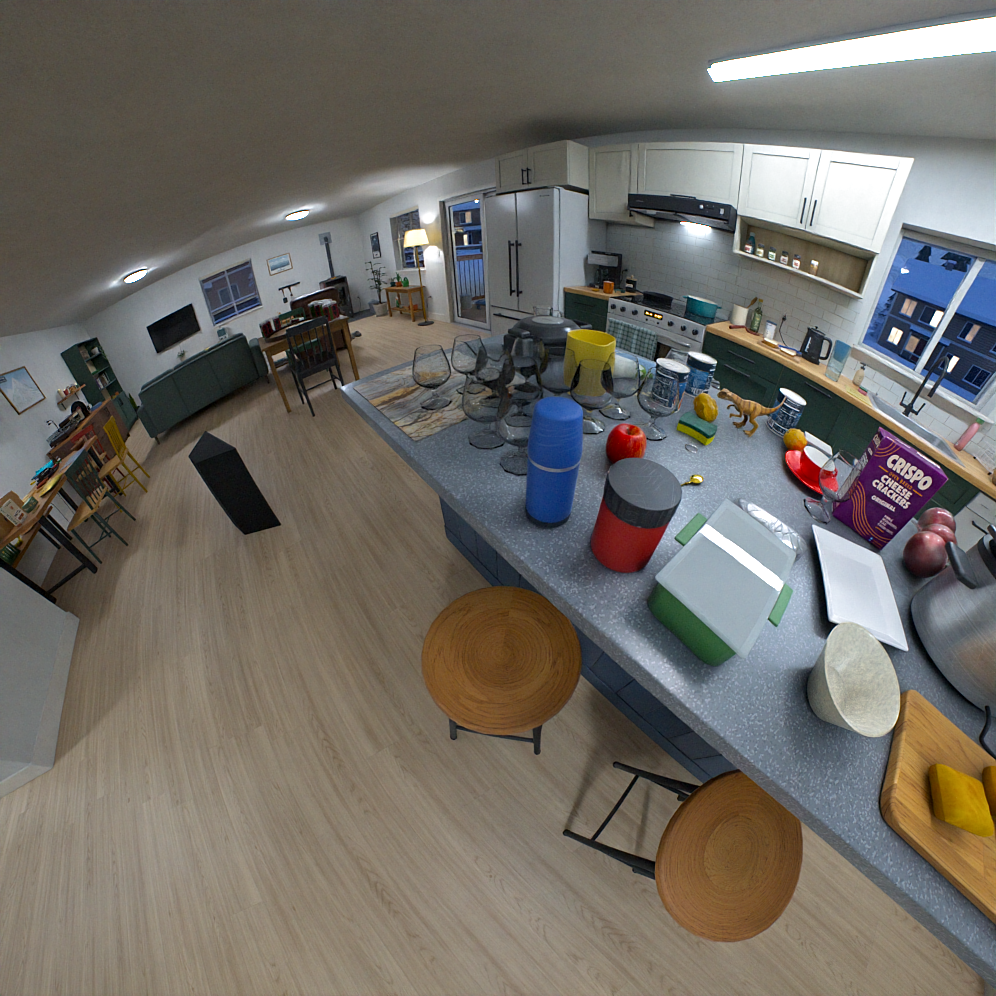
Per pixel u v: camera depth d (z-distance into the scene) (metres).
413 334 4.467
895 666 0.204
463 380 0.859
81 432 1.821
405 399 0.798
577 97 0.972
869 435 0.960
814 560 0.375
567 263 2.144
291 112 0.794
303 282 5.494
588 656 1.007
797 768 0.177
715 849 0.256
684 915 0.185
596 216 1.892
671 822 0.319
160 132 0.480
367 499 1.893
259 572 1.516
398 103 1.002
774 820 0.254
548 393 0.786
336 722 0.995
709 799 0.327
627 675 0.852
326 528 1.737
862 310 0.932
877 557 0.324
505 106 1.159
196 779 0.688
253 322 5.278
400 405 0.776
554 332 0.856
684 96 0.718
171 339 4.117
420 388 0.840
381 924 0.431
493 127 1.526
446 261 4.093
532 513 0.468
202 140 0.689
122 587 1.362
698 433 0.619
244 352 3.209
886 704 0.149
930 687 0.158
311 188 2.363
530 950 0.374
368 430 2.472
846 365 1.193
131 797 0.522
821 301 1.142
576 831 0.686
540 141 1.829
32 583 0.978
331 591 1.439
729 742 0.229
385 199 4.126
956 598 0.157
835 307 1.078
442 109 1.162
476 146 1.982
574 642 0.602
